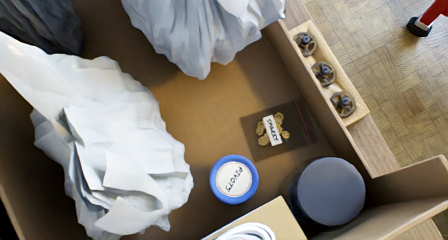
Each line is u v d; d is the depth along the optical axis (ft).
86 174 1.005
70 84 1.127
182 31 1.535
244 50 2.230
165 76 2.204
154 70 2.209
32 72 1.033
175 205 1.488
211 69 2.212
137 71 2.208
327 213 1.672
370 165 2.553
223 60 1.866
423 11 5.212
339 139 1.982
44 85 1.060
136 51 2.226
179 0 1.408
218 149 2.143
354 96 2.522
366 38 5.151
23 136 1.642
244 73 2.209
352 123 2.536
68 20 1.821
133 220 1.137
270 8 1.670
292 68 2.105
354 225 1.729
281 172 2.125
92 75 1.306
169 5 1.365
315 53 2.565
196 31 1.475
